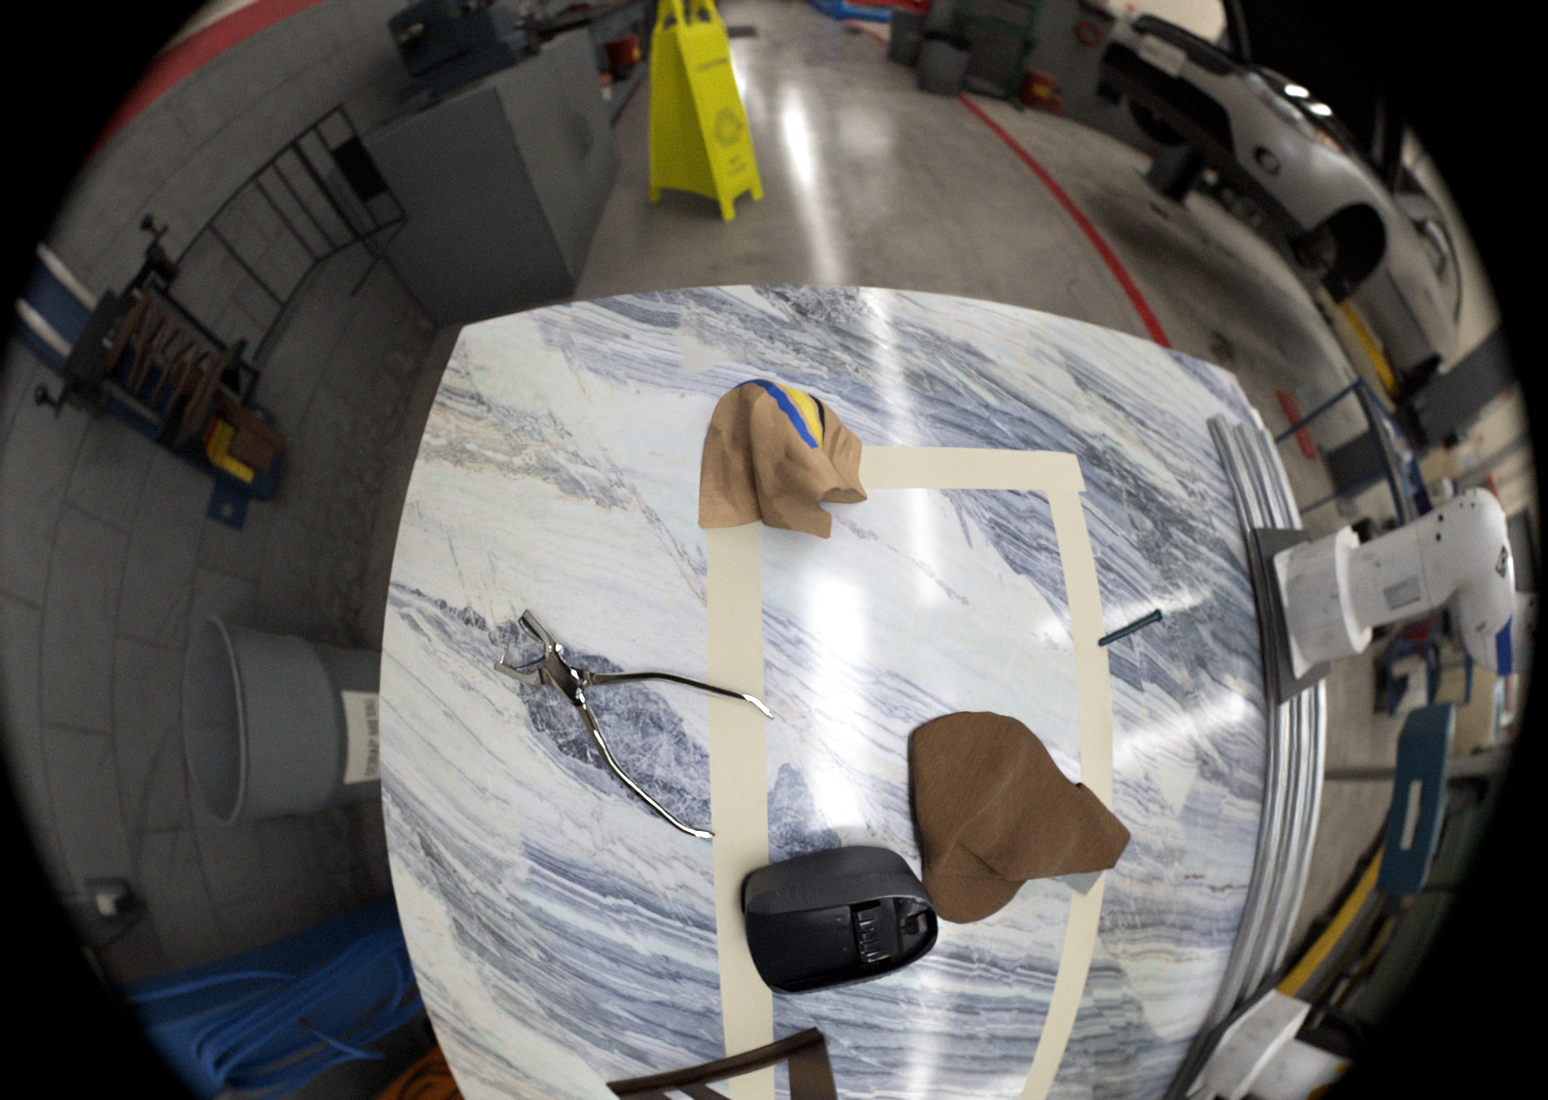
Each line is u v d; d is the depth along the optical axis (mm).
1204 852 197
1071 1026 161
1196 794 215
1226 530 279
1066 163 1873
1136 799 221
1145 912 190
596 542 282
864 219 1462
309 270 622
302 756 435
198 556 452
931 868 203
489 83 556
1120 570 271
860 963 173
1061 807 216
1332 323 1804
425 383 1268
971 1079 155
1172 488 291
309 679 511
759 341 326
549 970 197
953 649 259
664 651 262
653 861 225
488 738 245
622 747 246
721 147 1178
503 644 263
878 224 1453
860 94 2040
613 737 247
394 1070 401
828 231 1431
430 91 643
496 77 577
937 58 1804
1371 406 253
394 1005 422
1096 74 1730
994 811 222
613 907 215
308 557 828
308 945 354
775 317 334
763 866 224
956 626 263
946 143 1782
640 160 1671
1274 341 1483
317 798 466
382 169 638
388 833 220
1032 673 253
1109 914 195
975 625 263
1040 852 199
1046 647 258
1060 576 271
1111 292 1404
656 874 223
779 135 1737
